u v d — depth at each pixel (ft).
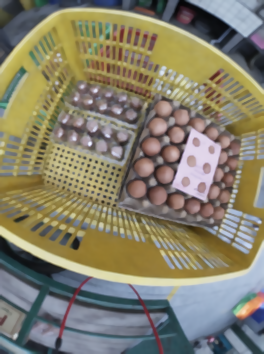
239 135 1.131
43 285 0.845
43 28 0.376
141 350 0.752
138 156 0.884
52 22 0.392
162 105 0.874
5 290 0.704
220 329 4.059
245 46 3.060
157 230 1.101
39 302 0.621
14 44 2.213
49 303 0.794
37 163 2.261
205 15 2.589
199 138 0.928
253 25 1.193
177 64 0.736
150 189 0.941
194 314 3.336
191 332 3.471
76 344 0.804
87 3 2.518
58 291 0.882
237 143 0.985
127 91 1.359
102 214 1.128
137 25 0.487
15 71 0.428
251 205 0.794
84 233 0.686
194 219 0.964
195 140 0.911
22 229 0.434
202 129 0.935
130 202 1.028
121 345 0.905
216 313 3.603
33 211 0.636
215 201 0.982
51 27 0.423
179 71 0.799
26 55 0.426
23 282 0.770
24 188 0.879
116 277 0.426
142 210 1.018
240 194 0.950
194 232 1.318
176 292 3.121
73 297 0.846
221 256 0.768
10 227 0.395
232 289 3.594
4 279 0.718
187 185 0.909
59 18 0.403
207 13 2.417
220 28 2.926
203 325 3.555
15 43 2.215
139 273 0.465
